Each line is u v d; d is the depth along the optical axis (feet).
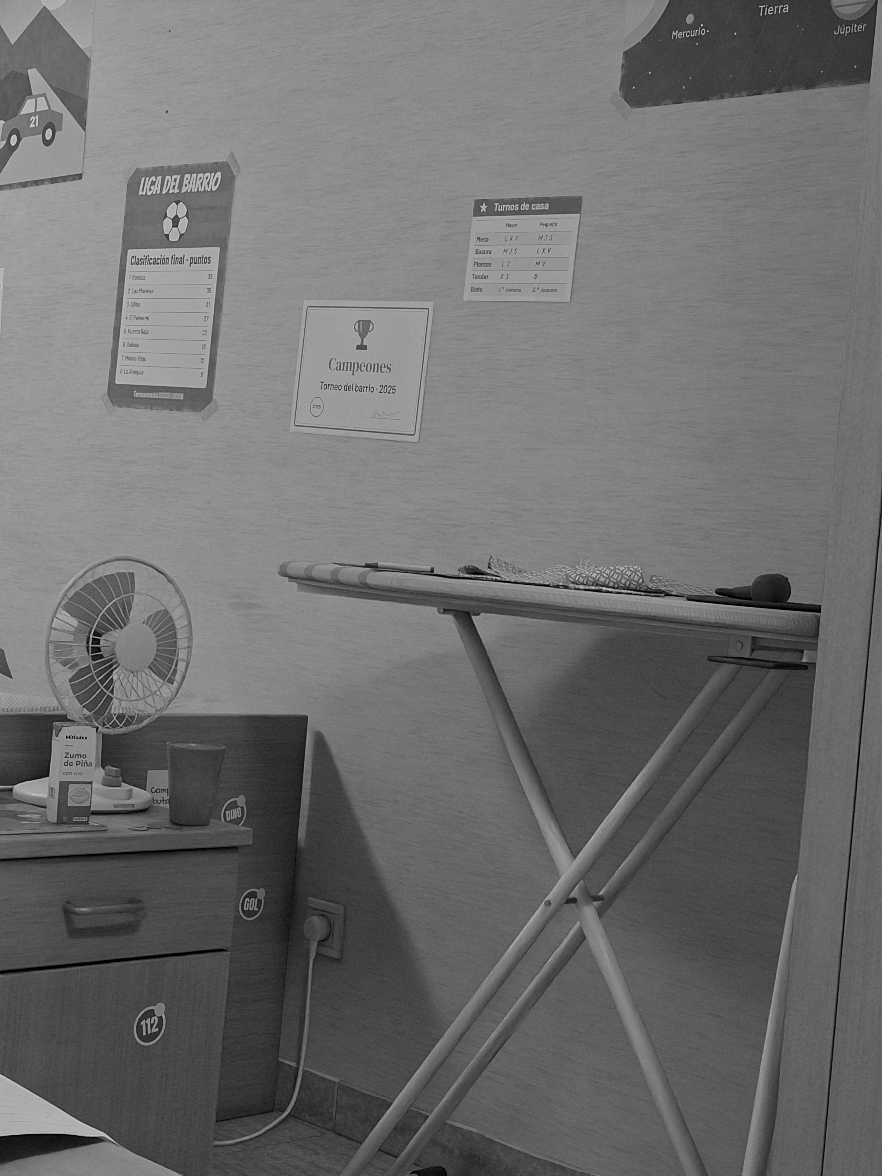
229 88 11.099
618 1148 8.832
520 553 9.409
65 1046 7.887
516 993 9.295
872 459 5.787
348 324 10.319
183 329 11.283
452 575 8.642
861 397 5.824
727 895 8.487
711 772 7.949
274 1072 10.331
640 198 9.003
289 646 10.527
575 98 9.306
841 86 8.283
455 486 9.729
